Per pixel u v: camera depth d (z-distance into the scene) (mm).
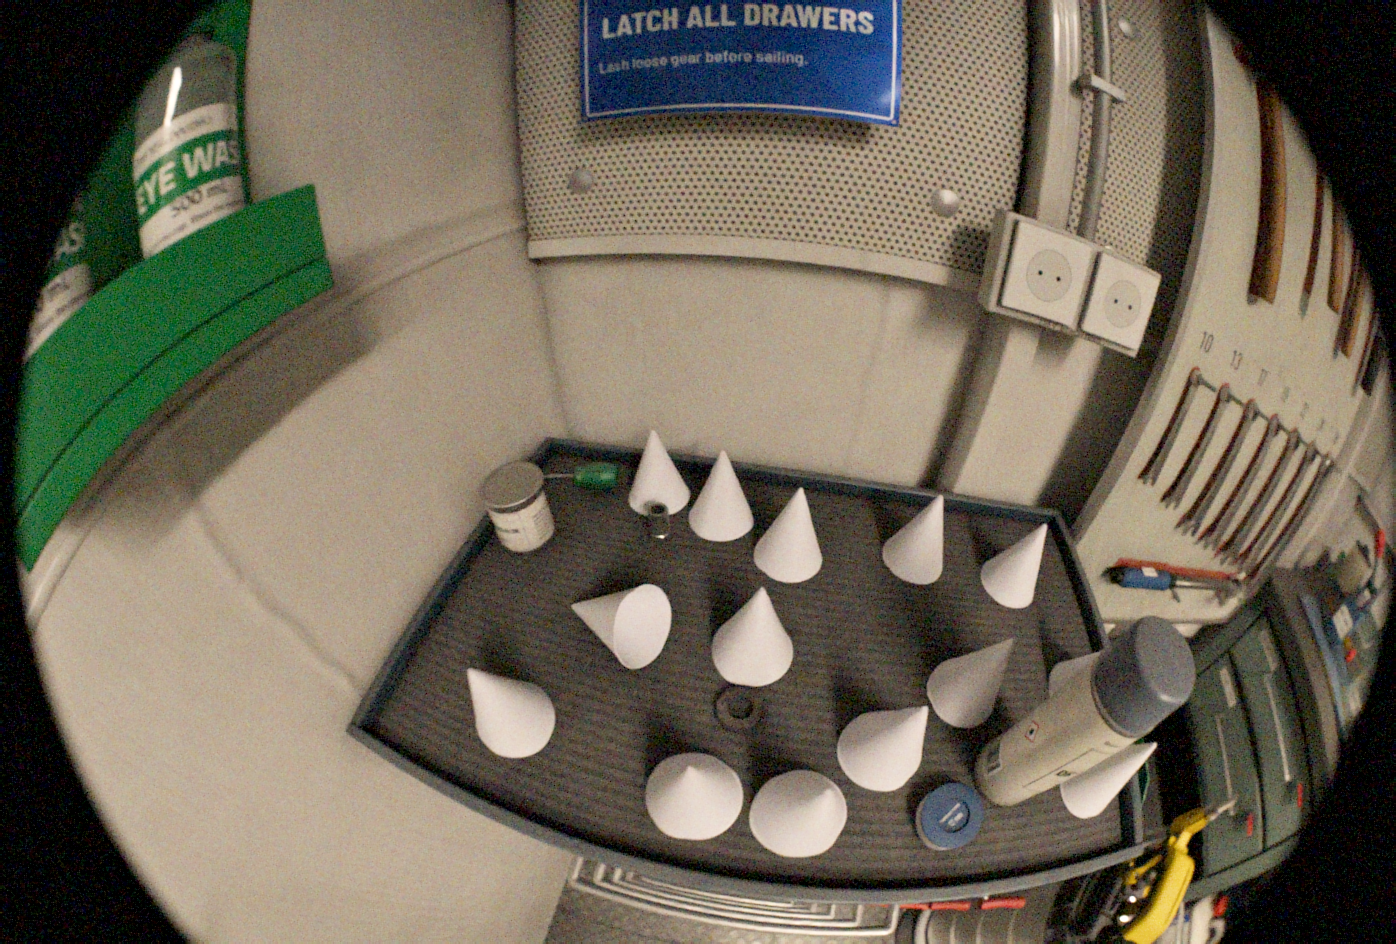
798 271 464
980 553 461
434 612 392
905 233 381
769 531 447
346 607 295
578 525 501
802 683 356
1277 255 125
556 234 458
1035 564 379
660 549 475
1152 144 200
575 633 392
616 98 312
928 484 605
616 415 651
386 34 160
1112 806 209
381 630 338
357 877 232
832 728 321
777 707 339
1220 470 330
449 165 310
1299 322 153
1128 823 184
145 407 74
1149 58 125
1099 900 254
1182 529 406
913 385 517
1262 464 276
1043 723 209
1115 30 126
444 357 389
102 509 72
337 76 147
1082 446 493
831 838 241
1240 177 120
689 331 542
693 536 489
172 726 101
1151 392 325
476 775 278
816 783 232
